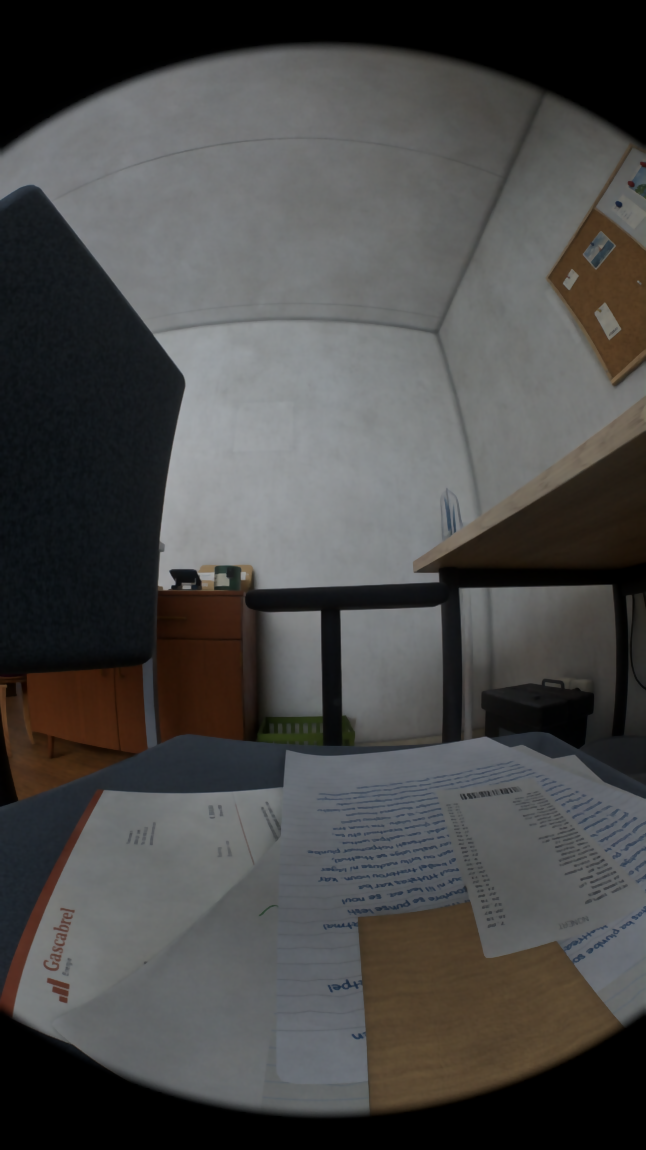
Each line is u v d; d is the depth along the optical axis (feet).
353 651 4.996
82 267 0.546
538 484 0.967
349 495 5.386
